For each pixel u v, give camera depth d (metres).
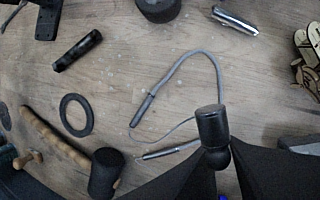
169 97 0.208
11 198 0.254
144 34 0.203
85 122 0.250
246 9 0.165
